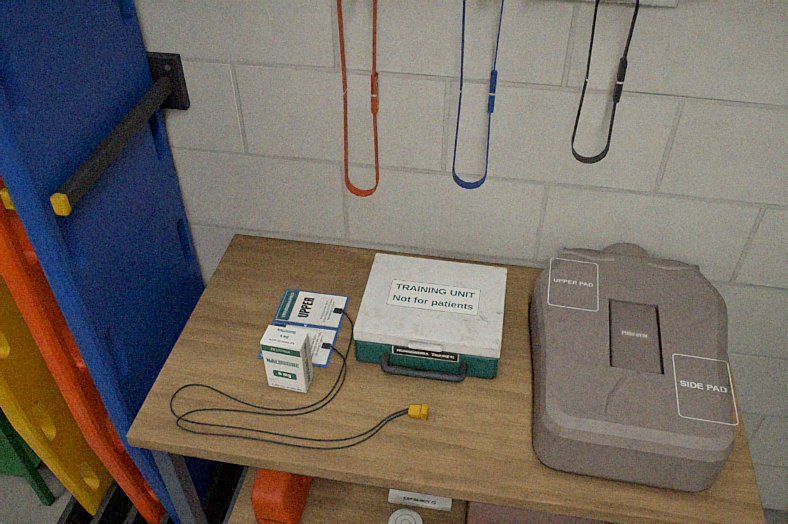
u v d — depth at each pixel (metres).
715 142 1.237
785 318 1.471
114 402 1.332
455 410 1.217
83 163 1.100
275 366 1.214
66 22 1.036
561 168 1.328
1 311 1.341
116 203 1.238
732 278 1.427
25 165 0.984
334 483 1.711
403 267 1.358
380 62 1.249
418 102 1.288
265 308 1.404
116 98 1.198
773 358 1.552
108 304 1.250
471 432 1.183
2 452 1.940
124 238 1.279
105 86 1.159
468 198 1.411
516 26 1.163
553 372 1.117
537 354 1.217
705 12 1.094
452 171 1.264
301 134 1.379
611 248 1.369
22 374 1.426
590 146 1.286
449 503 1.653
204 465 1.801
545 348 1.165
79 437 1.664
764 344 1.530
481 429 1.187
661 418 1.047
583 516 1.093
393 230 1.500
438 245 1.506
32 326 1.216
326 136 1.372
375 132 1.245
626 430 1.034
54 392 1.544
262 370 1.284
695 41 1.127
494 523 1.561
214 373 1.279
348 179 1.331
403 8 1.176
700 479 1.050
